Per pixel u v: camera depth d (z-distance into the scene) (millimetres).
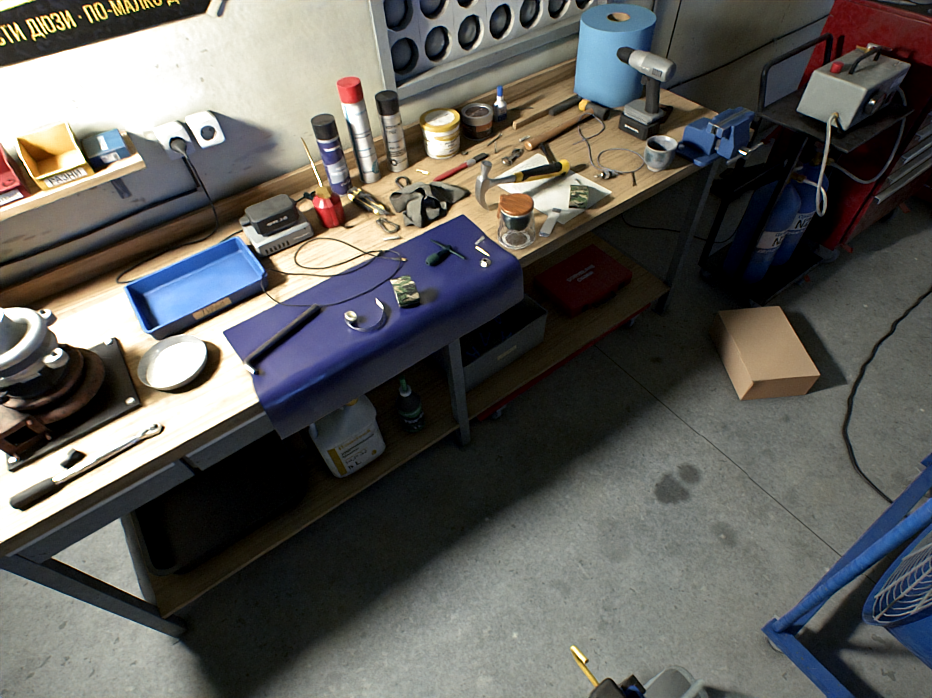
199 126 1325
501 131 1773
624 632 1586
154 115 1297
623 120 1705
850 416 1997
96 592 1286
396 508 1866
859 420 1985
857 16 1870
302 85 1460
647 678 1510
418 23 1619
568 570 1705
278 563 1768
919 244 2556
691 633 1575
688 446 1956
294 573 1745
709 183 1850
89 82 1183
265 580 1736
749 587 1645
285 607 1680
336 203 1450
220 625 1657
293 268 1398
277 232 1417
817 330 2262
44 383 1056
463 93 1788
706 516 1790
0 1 1024
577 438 2001
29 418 1042
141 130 1300
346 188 1576
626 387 2132
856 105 1661
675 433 1992
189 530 1674
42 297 1371
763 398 2067
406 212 1513
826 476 1856
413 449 1818
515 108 1864
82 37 1126
